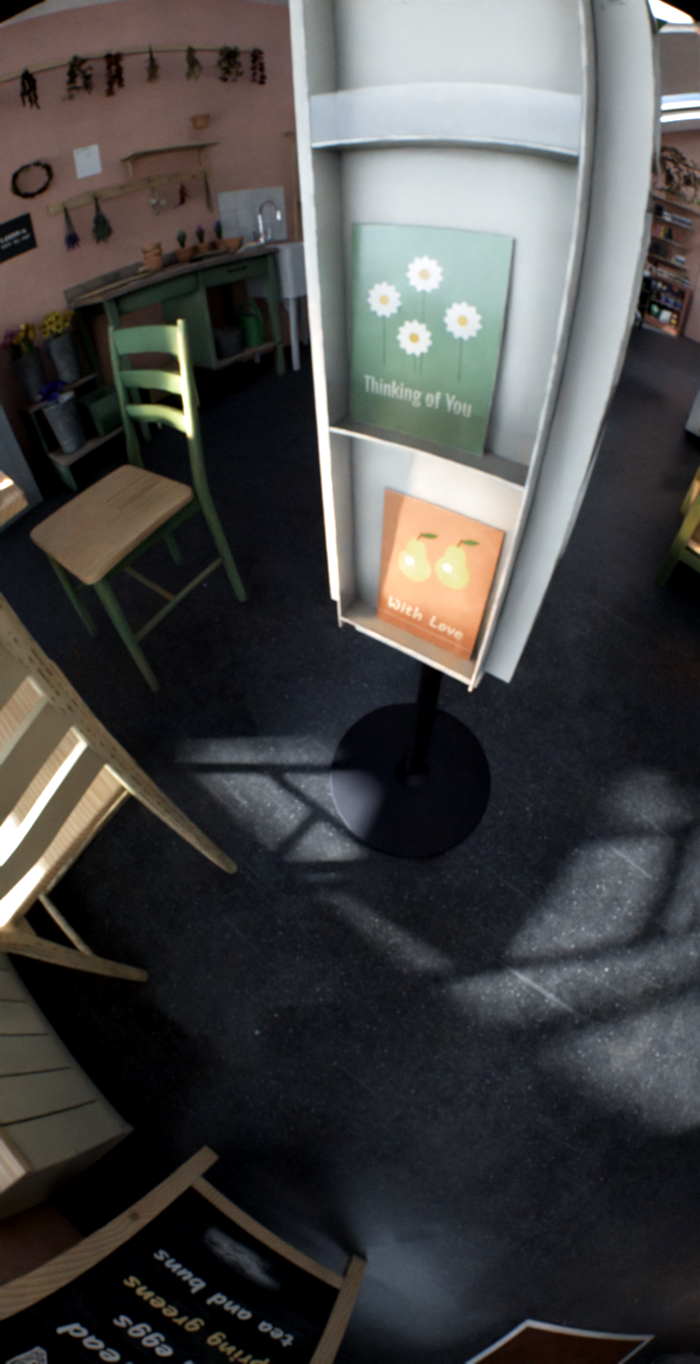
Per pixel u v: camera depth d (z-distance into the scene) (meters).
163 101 0.846
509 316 0.238
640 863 0.970
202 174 1.455
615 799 1.062
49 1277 0.164
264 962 0.904
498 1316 0.358
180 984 0.872
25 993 0.804
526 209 0.166
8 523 1.842
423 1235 0.544
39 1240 0.353
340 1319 0.312
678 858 0.963
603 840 1.010
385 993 0.864
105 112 0.716
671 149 1.711
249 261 1.809
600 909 0.923
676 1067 0.686
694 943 0.843
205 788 1.120
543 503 0.342
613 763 1.114
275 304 2.135
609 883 0.953
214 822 1.074
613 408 2.373
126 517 1.000
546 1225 0.518
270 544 1.589
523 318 0.234
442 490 0.392
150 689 1.281
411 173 0.174
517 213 0.171
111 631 1.409
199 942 0.924
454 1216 0.568
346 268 0.261
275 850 1.037
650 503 1.760
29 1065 0.573
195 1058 0.784
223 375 2.646
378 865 1.013
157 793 0.673
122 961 0.892
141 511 1.008
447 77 0.093
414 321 0.270
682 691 1.223
